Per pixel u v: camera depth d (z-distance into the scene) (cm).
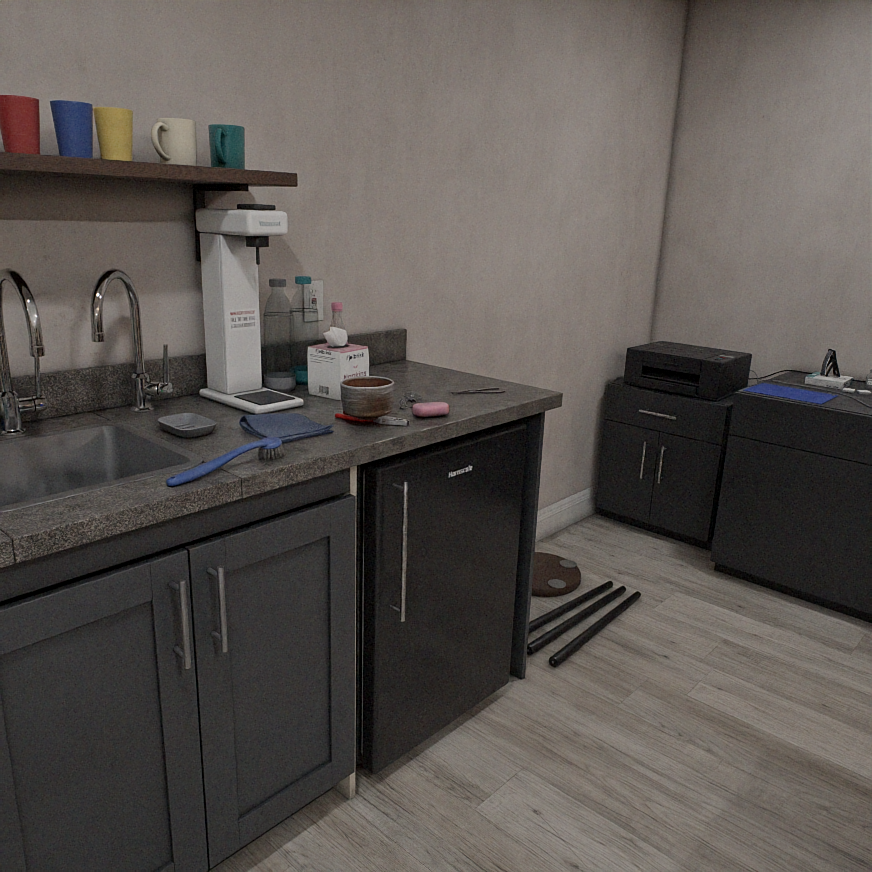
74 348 169.4
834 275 312.4
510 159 265.9
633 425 336.5
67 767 124.9
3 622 111.3
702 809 184.3
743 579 302.9
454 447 181.1
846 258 308.2
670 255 358.3
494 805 183.4
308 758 167.7
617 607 273.1
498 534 202.7
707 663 245.1
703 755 202.9
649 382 328.2
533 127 271.4
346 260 221.4
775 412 276.4
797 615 277.0
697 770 197.3
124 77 164.8
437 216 245.2
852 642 260.2
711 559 304.2
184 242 183.2
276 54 190.5
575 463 345.4
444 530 184.9
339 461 151.3
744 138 326.2
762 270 331.3
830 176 306.7
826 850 173.4
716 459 312.7
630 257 341.9
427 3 223.0
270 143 194.7
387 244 231.9
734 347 345.9
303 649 159.2
